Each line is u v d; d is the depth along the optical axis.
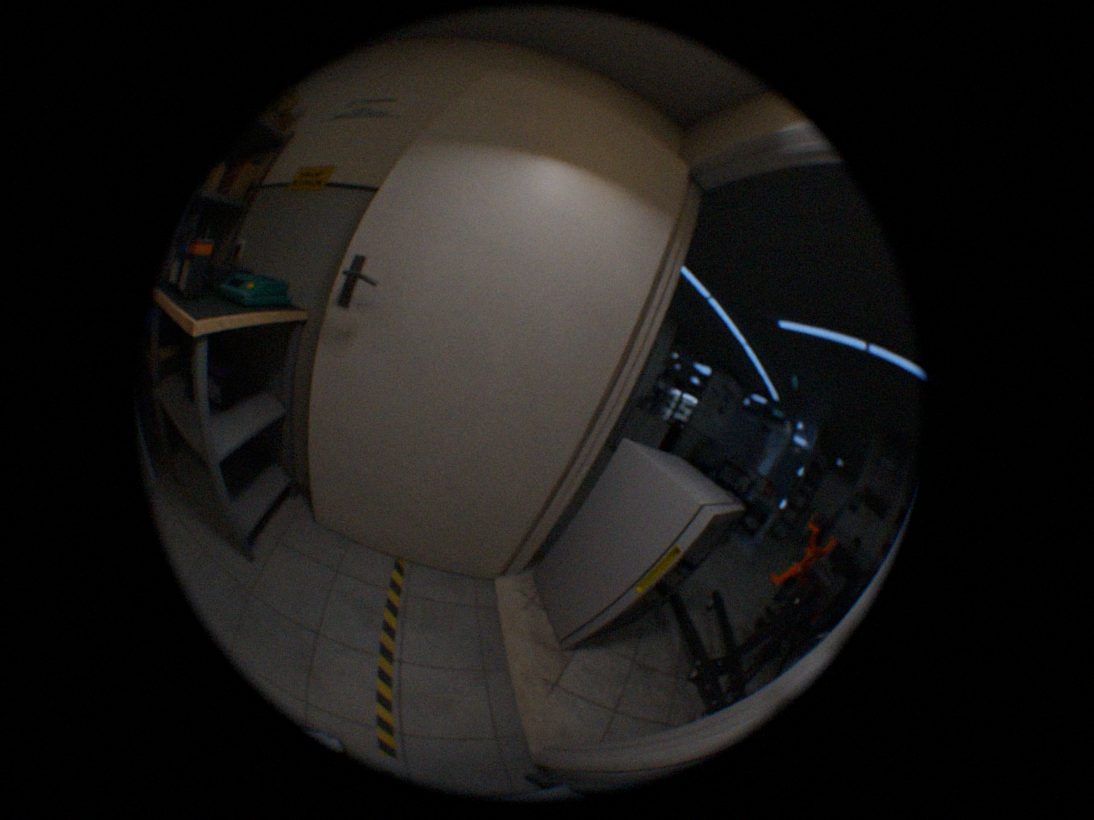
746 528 2.321
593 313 0.635
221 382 0.300
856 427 1.171
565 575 0.844
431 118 0.392
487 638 0.623
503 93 0.325
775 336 1.838
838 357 0.980
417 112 0.359
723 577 1.370
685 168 0.494
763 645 0.473
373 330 0.543
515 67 0.297
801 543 2.957
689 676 0.447
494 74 0.266
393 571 0.729
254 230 0.322
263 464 0.589
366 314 0.525
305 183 0.348
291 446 0.648
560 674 0.525
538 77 0.347
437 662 0.446
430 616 0.622
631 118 0.485
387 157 0.429
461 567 0.864
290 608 0.294
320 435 0.592
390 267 0.500
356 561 0.666
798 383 2.171
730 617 0.863
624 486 0.775
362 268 0.479
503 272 0.562
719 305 2.246
